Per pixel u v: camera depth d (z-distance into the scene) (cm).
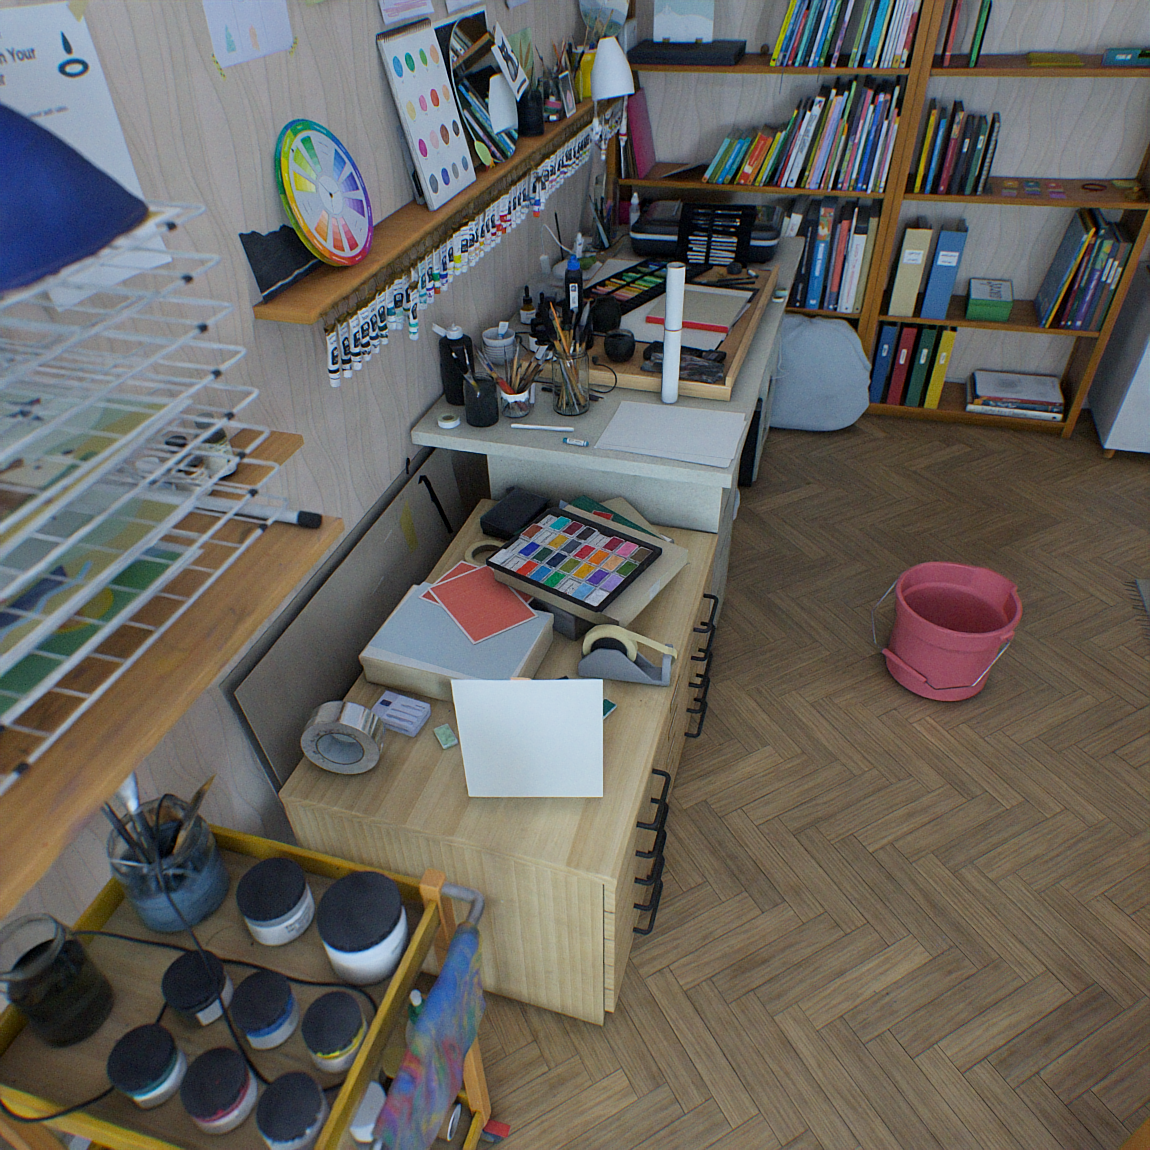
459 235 187.7
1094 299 305.5
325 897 102.8
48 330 69.6
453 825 145.2
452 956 100.1
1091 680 237.6
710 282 259.9
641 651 176.5
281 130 145.2
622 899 150.1
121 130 114.7
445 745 157.5
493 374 198.3
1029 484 312.3
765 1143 153.8
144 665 85.8
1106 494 306.2
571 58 266.8
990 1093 159.4
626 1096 159.9
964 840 199.7
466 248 192.6
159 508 90.0
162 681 84.0
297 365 159.8
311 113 152.2
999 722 226.7
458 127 193.6
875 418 352.3
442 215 182.2
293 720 169.5
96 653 87.3
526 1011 172.0
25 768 70.0
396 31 173.9
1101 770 214.3
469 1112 150.7
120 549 84.6
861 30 278.4
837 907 187.5
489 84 208.3
